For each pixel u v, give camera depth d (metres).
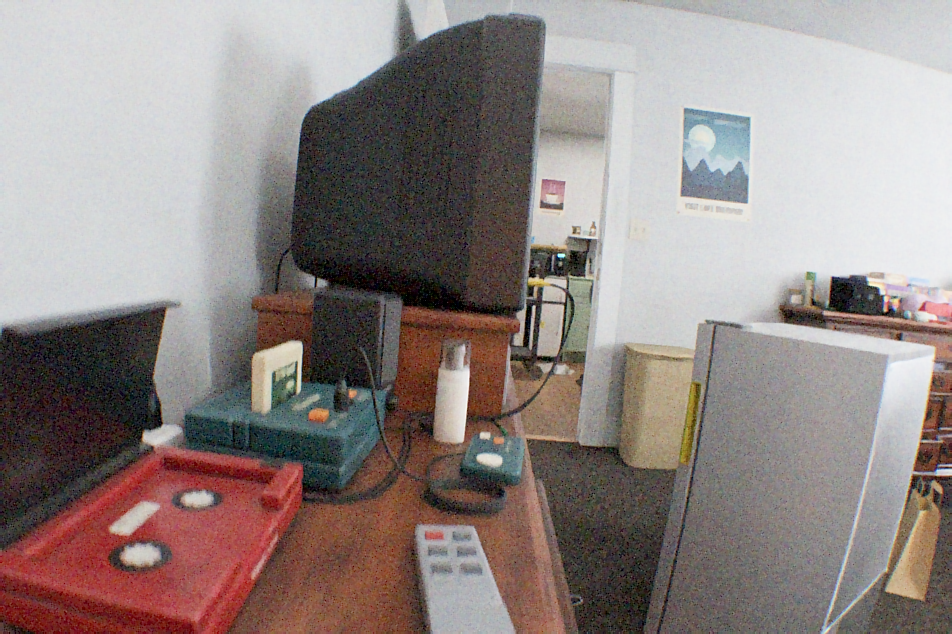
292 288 1.268
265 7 0.917
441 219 0.853
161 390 0.733
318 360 0.741
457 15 2.907
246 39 0.868
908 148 2.808
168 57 0.652
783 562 1.044
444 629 0.298
